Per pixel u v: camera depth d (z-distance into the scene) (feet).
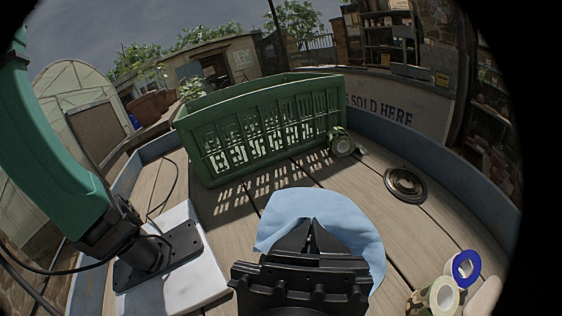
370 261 0.485
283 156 1.185
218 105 0.852
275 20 4.586
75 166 0.310
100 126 7.013
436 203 0.518
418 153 0.711
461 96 0.809
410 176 0.715
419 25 2.093
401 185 0.701
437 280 0.212
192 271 0.654
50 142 0.189
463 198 0.386
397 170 0.788
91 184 0.355
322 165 1.070
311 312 0.200
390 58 5.198
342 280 0.203
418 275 0.352
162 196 1.307
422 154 0.678
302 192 0.701
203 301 0.536
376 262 0.465
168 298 0.557
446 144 1.529
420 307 0.214
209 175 1.092
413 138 0.715
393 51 4.711
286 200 0.704
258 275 0.257
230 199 1.056
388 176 0.783
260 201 0.976
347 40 7.140
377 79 2.878
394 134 0.875
